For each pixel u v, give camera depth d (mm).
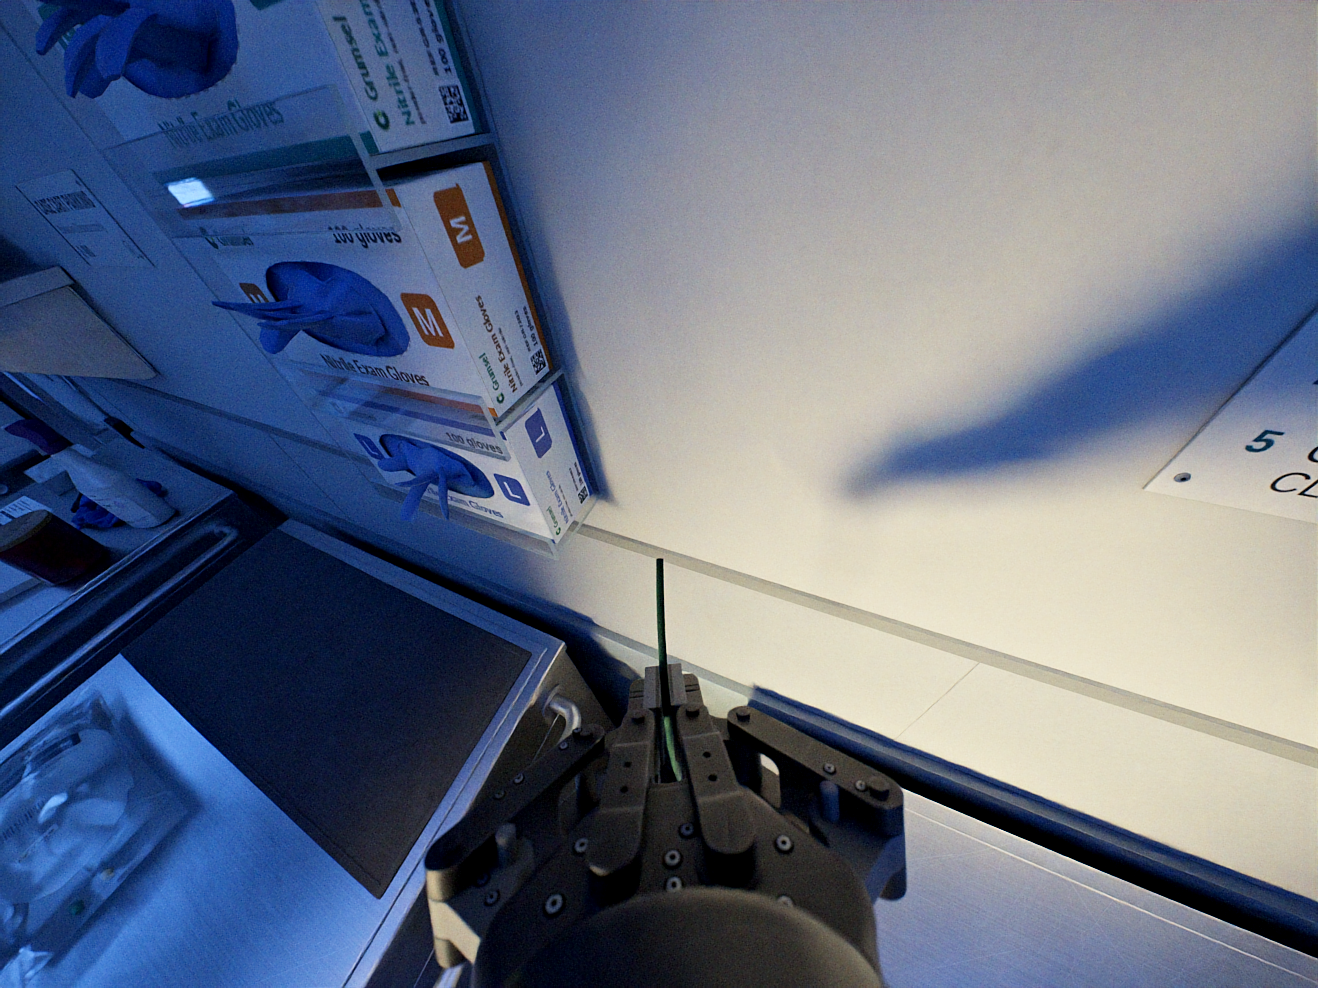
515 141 214
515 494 330
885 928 385
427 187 191
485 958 73
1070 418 195
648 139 189
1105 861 468
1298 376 150
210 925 426
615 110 187
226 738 564
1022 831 505
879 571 324
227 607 728
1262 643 230
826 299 205
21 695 709
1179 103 122
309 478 823
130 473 1083
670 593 499
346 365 301
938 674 384
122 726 589
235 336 520
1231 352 155
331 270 241
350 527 918
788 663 497
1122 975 347
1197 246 141
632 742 129
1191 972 343
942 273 178
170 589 872
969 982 355
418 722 558
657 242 221
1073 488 217
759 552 372
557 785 116
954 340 194
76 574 818
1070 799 443
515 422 283
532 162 218
